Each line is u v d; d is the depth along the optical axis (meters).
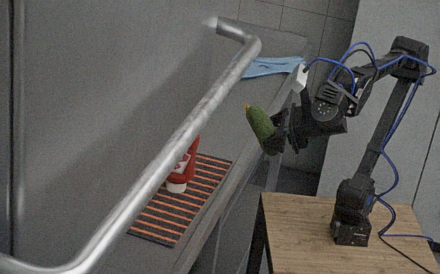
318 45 3.534
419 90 3.013
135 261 1.622
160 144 1.137
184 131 0.976
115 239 0.774
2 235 0.751
